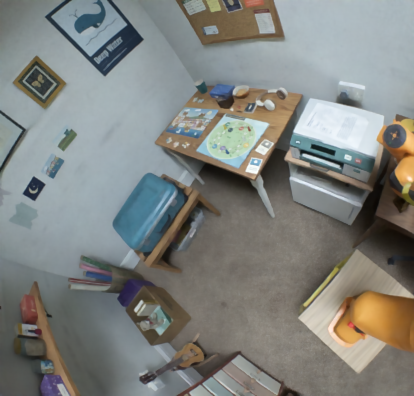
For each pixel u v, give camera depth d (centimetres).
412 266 86.1
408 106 63.6
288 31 77.4
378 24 44.7
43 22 69.4
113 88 121.6
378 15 41.4
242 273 146.6
